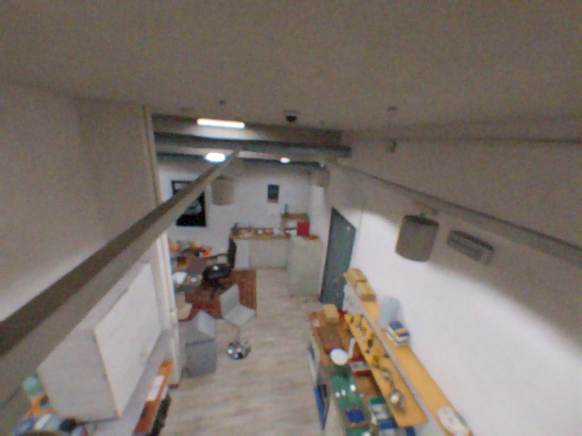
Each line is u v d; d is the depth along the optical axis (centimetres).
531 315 117.8
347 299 320.4
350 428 203.1
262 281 540.2
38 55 69.3
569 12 29.1
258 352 362.4
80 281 24.7
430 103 93.4
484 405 140.8
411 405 194.1
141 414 198.2
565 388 104.6
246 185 563.4
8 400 17.1
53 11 40.2
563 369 105.4
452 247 159.4
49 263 162.7
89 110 185.4
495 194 136.3
